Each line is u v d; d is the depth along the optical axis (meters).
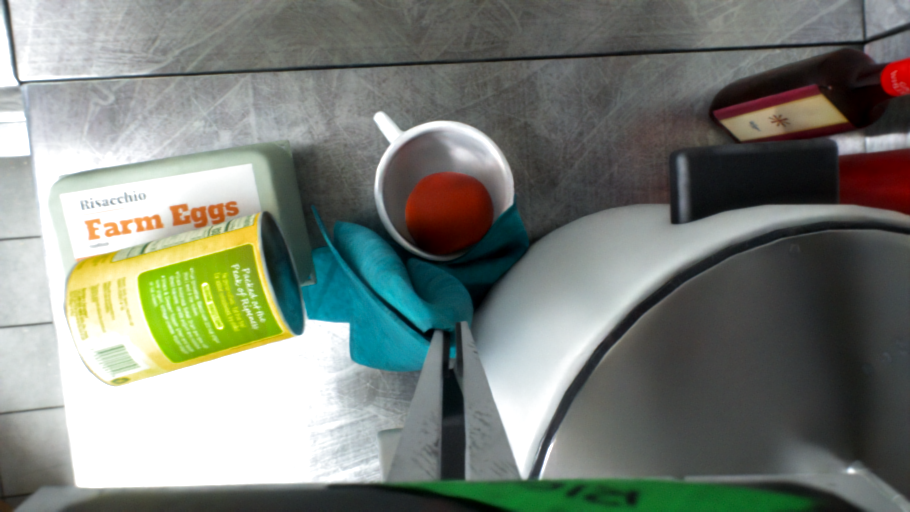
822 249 0.231
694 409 0.223
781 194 0.272
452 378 0.383
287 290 0.313
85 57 0.391
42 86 0.389
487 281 0.390
